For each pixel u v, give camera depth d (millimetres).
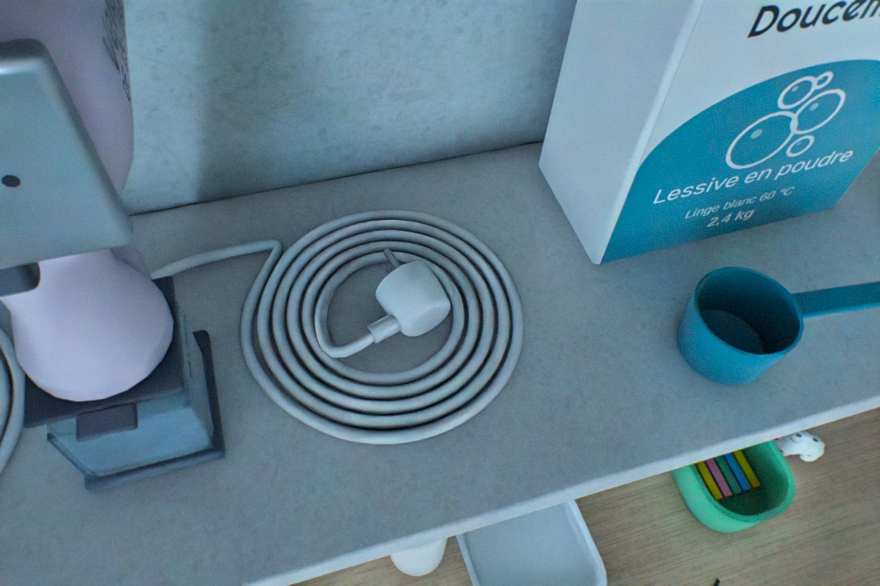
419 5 388
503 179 483
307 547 335
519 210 468
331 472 357
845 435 848
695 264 449
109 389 283
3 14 131
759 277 395
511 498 354
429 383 382
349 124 443
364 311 414
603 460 369
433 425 368
